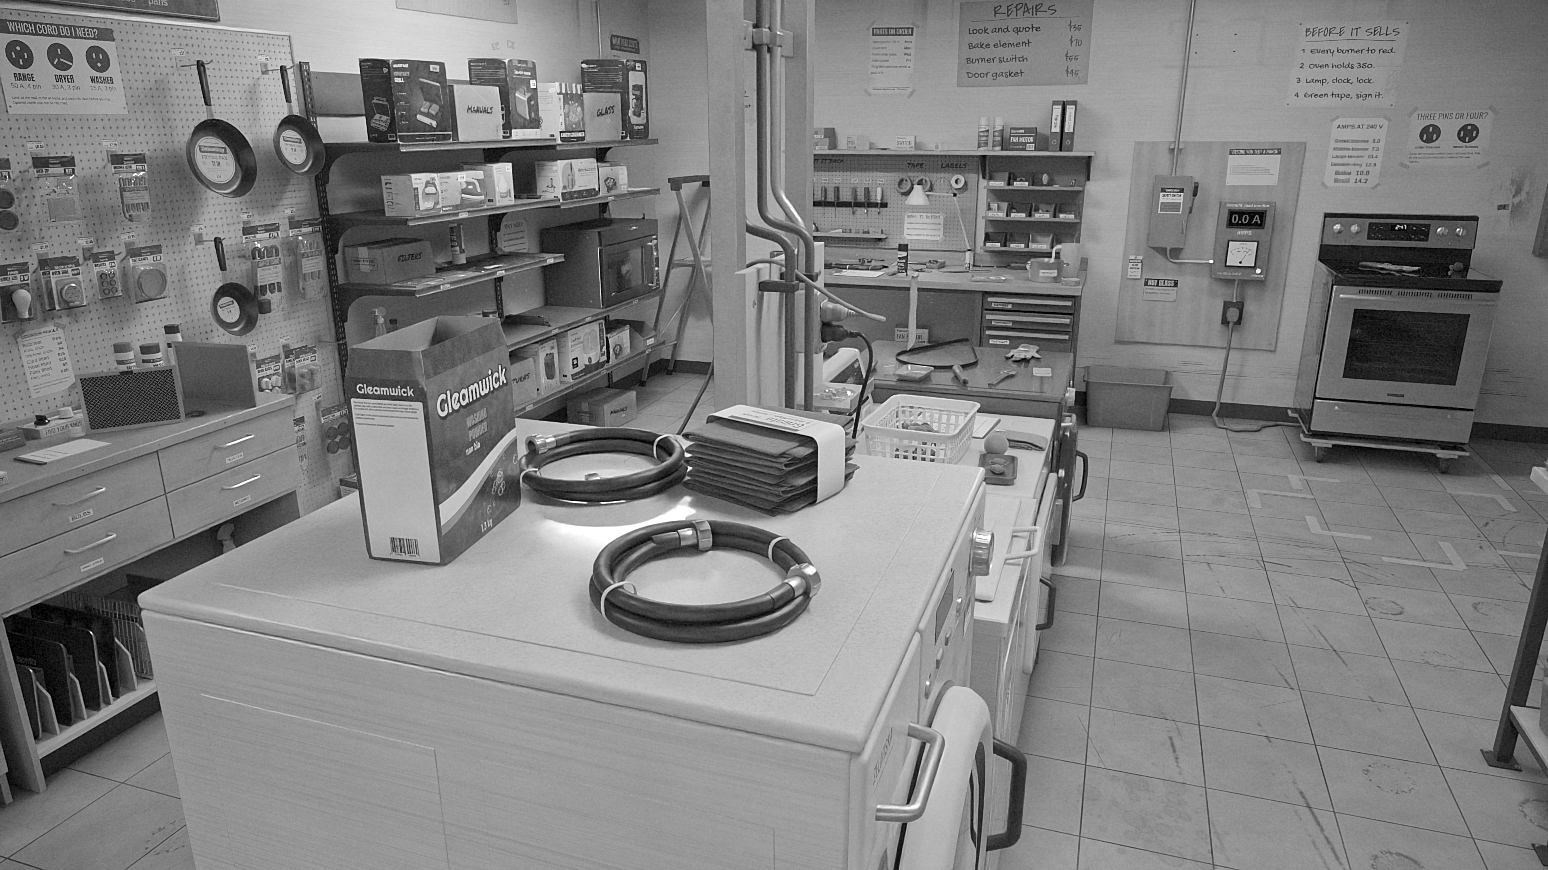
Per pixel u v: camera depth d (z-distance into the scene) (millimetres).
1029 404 3241
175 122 3576
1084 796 2845
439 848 985
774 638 936
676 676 876
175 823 2748
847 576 1062
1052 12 6103
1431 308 5175
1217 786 2886
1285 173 5931
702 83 6944
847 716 816
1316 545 4512
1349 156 5815
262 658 994
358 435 1060
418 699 938
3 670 2762
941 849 1026
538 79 5747
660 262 7435
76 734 2960
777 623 943
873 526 1192
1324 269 5564
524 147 5252
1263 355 6271
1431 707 3269
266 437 3499
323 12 4202
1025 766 1394
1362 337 5799
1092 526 4730
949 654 1256
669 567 1085
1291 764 2983
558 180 5273
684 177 6886
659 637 926
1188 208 6041
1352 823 2733
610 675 878
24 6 3054
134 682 3159
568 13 5978
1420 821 2740
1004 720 2132
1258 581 4163
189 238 3674
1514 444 5897
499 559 1106
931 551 1128
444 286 4432
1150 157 6142
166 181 3564
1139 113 6110
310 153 4059
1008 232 6547
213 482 3308
